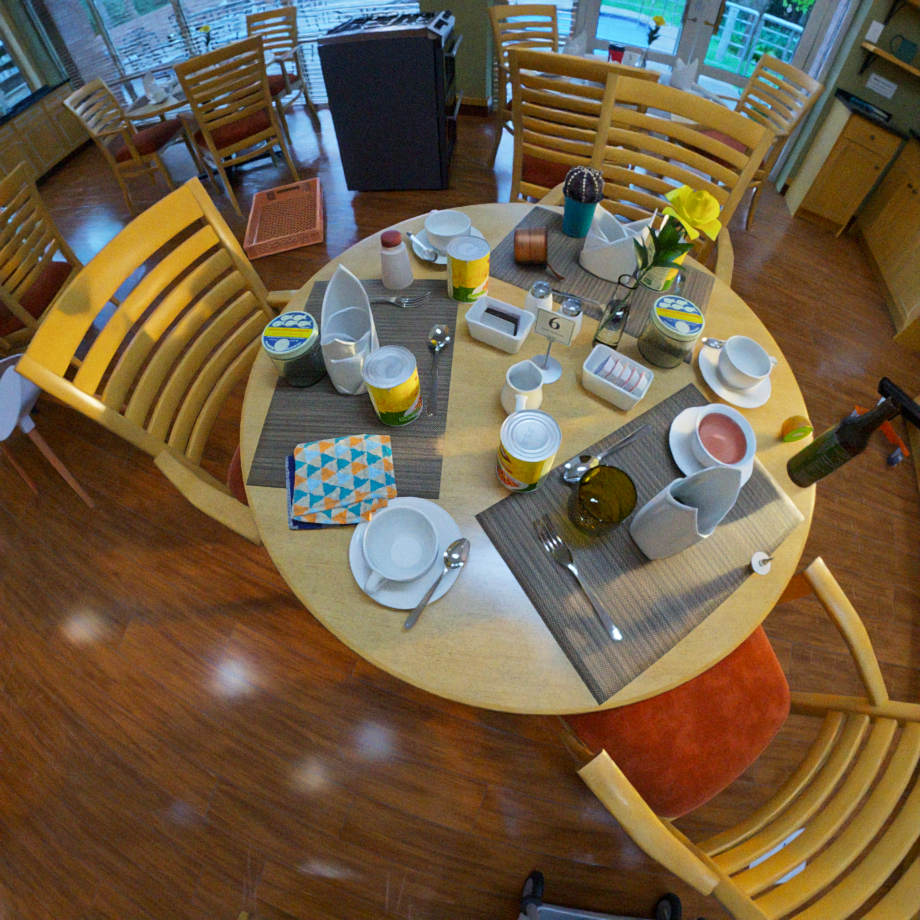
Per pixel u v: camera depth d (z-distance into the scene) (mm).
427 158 1955
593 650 490
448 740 1032
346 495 560
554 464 604
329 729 1042
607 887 818
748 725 620
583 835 896
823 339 1669
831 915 243
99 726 991
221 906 770
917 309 1510
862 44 1229
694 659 478
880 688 471
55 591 1187
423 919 792
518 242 737
